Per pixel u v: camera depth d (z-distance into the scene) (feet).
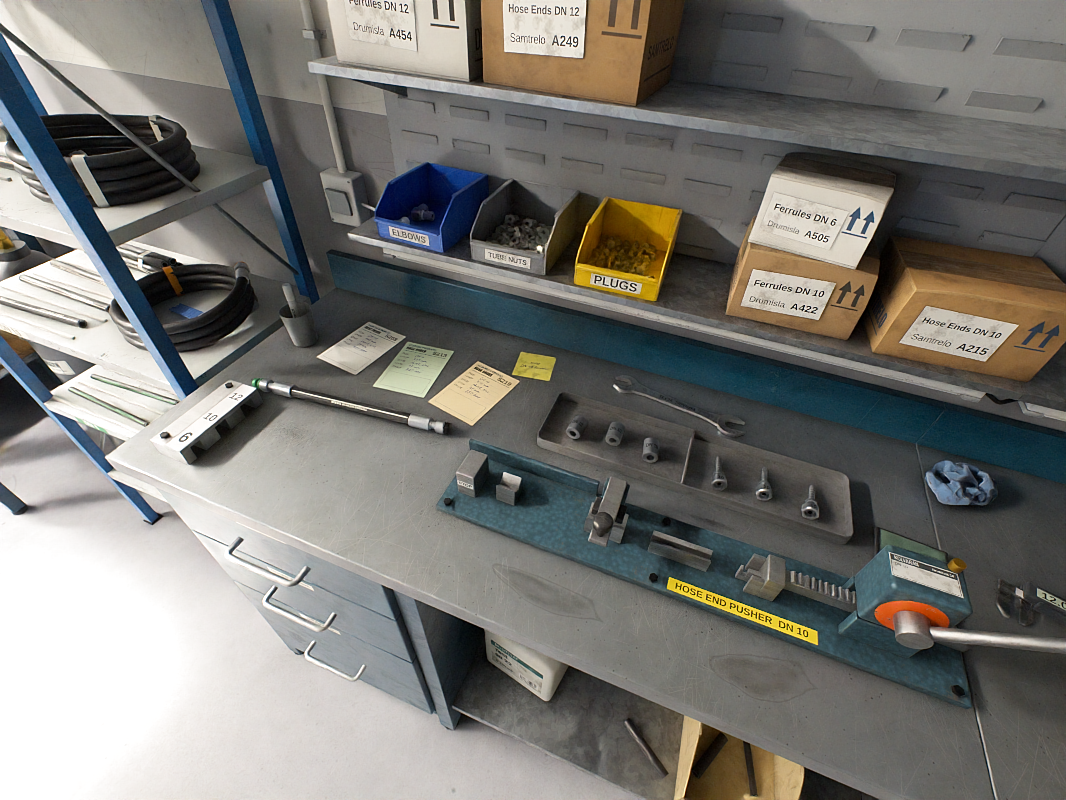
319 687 4.490
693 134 2.334
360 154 3.128
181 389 3.098
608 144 2.501
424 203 2.978
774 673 1.968
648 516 2.430
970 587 2.270
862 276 1.985
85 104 3.728
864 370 2.199
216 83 3.185
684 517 2.481
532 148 2.654
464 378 3.168
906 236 2.281
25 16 3.406
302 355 3.275
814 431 2.957
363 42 2.078
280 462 2.627
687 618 2.113
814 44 1.978
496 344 3.447
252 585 3.389
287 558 2.689
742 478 2.668
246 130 3.093
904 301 1.960
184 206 2.796
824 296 2.076
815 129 1.714
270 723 4.275
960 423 2.733
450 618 3.320
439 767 4.100
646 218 2.607
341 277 3.799
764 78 2.102
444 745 4.211
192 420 2.668
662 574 2.212
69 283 3.859
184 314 3.635
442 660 3.284
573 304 3.259
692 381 3.215
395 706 4.406
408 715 4.360
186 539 5.492
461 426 2.869
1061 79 1.794
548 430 2.866
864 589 1.948
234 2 2.799
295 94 3.027
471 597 2.141
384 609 2.633
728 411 3.052
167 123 3.009
